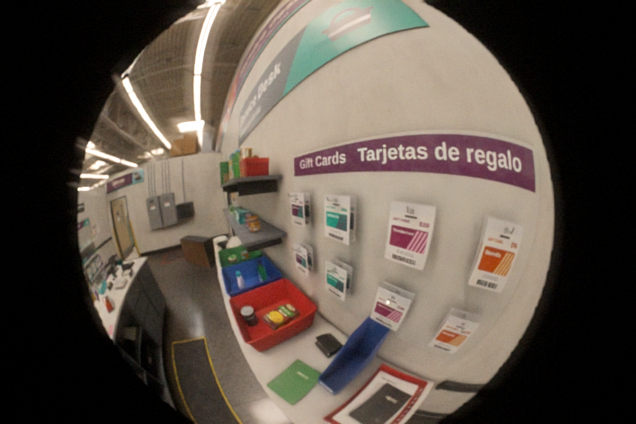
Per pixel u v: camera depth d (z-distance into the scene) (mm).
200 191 3665
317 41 364
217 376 602
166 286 1677
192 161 3298
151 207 2484
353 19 187
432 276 272
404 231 277
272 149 861
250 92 1166
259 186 802
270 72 747
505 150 86
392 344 387
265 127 911
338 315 629
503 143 85
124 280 450
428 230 234
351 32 238
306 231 674
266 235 828
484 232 152
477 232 179
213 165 3789
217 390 424
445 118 194
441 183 236
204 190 3748
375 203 382
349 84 359
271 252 1199
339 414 163
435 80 165
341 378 355
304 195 590
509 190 99
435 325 249
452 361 162
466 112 144
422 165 262
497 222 114
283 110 692
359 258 458
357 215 438
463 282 202
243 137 1420
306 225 665
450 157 205
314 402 240
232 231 3792
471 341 130
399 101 267
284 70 607
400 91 252
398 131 299
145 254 2423
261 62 891
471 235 191
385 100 295
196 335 1022
